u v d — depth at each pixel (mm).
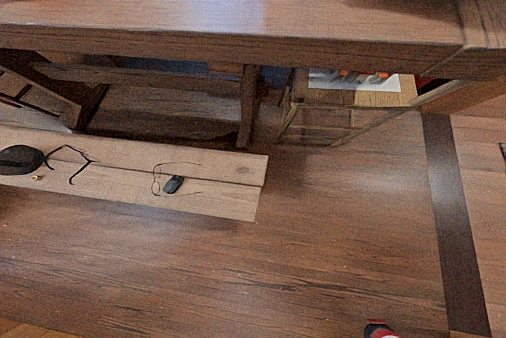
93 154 474
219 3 186
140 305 720
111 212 857
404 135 918
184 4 188
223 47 188
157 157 461
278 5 180
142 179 443
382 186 835
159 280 747
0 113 1107
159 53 210
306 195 838
